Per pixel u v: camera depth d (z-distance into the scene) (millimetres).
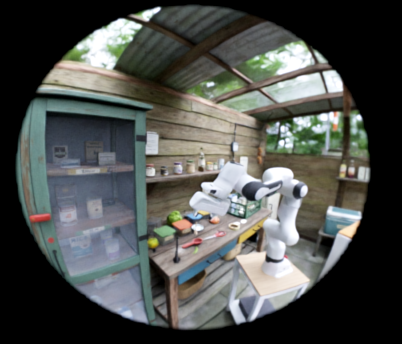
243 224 1413
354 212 1719
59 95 475
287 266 940
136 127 697
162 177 1186
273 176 746
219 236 1201
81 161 946
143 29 789
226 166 664
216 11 663
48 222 493
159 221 1212
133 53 999
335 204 2112
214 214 736
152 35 852
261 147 2830
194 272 949
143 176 748
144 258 798
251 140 2535
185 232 1222
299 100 1813
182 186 1621
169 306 876
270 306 1019
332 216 1800
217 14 686
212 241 1129
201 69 1291
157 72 1295
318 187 2310
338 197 2072
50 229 498
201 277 1364
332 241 2120
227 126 2036
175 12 664
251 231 1473
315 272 1600
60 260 518
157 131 1309
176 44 953
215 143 1900
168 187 1501
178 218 1322
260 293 780
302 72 1126
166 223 1400
